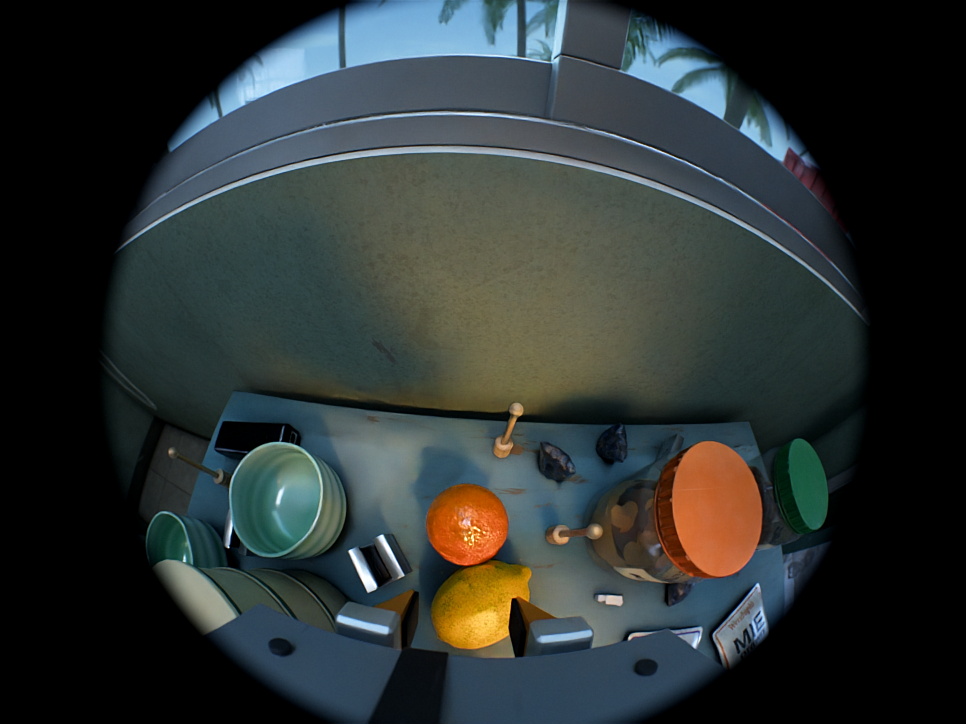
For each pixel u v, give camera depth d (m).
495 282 0.189
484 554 0.188
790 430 0.477
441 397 0.331
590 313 0.208
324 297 0.202
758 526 0.116
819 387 0.285
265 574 0.134
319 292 0.197
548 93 0.120
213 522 0.200
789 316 0.174
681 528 0.124
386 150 0.126
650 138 0.119
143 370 0.350
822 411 0.385
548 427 0.329
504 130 0.125
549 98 0.118
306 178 0.120
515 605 0.081
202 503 0.209
